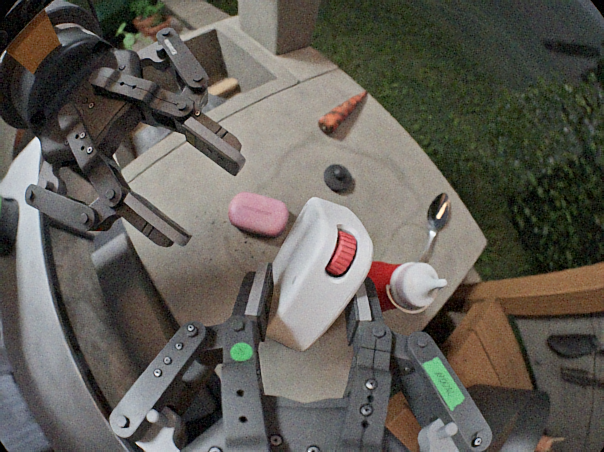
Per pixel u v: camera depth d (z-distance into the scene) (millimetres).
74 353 253
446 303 575
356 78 1602
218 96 578
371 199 389
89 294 985
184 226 338
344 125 419
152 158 356
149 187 344
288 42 422
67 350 241
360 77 1612
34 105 54
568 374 222
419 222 392
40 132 67
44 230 296
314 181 382
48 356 224
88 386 240
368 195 390
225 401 58
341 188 372
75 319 926
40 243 272
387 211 388
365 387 63
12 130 95
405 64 1771
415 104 1628
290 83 429
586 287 173
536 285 298
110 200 87
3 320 199
